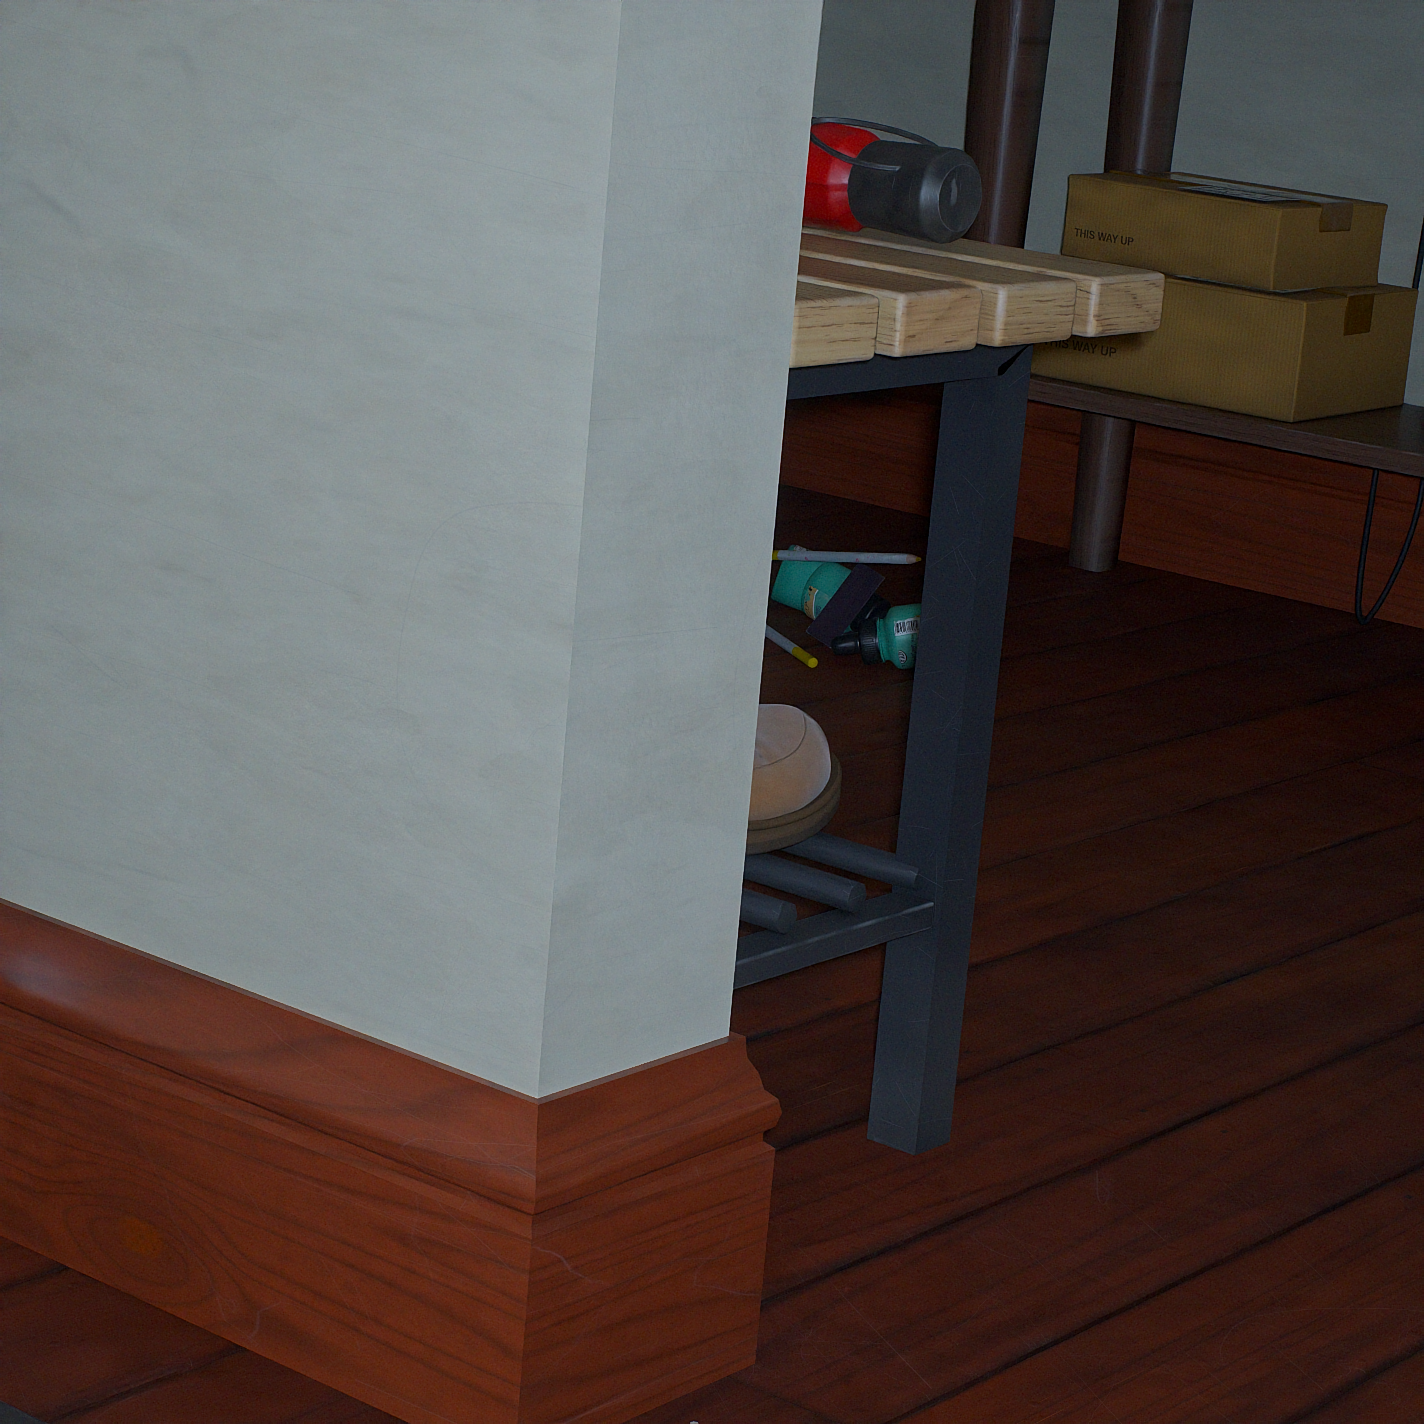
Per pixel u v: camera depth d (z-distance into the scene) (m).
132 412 1.503
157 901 1.535
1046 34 3.027
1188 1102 1.912
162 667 1.513
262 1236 1.497
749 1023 1.978
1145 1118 1.882
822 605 2.921
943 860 1.764
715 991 1.489
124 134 1.483
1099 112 3.325
